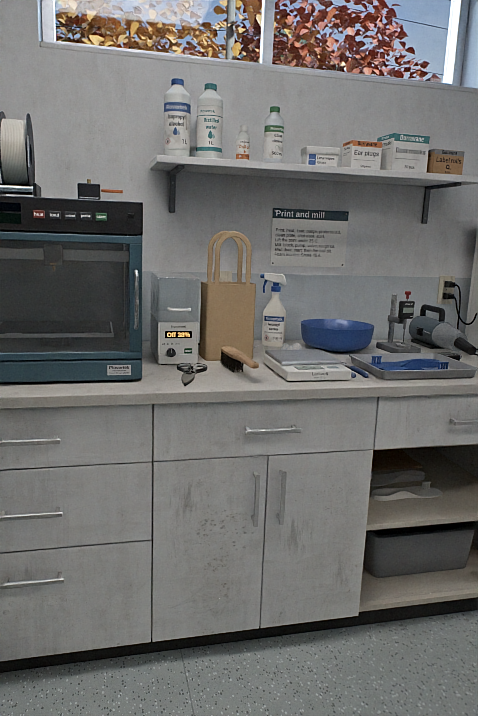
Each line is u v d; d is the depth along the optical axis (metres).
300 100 2.078
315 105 2.094
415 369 1.699
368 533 1.893
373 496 1.904
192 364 1.763
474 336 2.305
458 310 2.406
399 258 2.296
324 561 1.681
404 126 2.187
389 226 2.258
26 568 1.478
